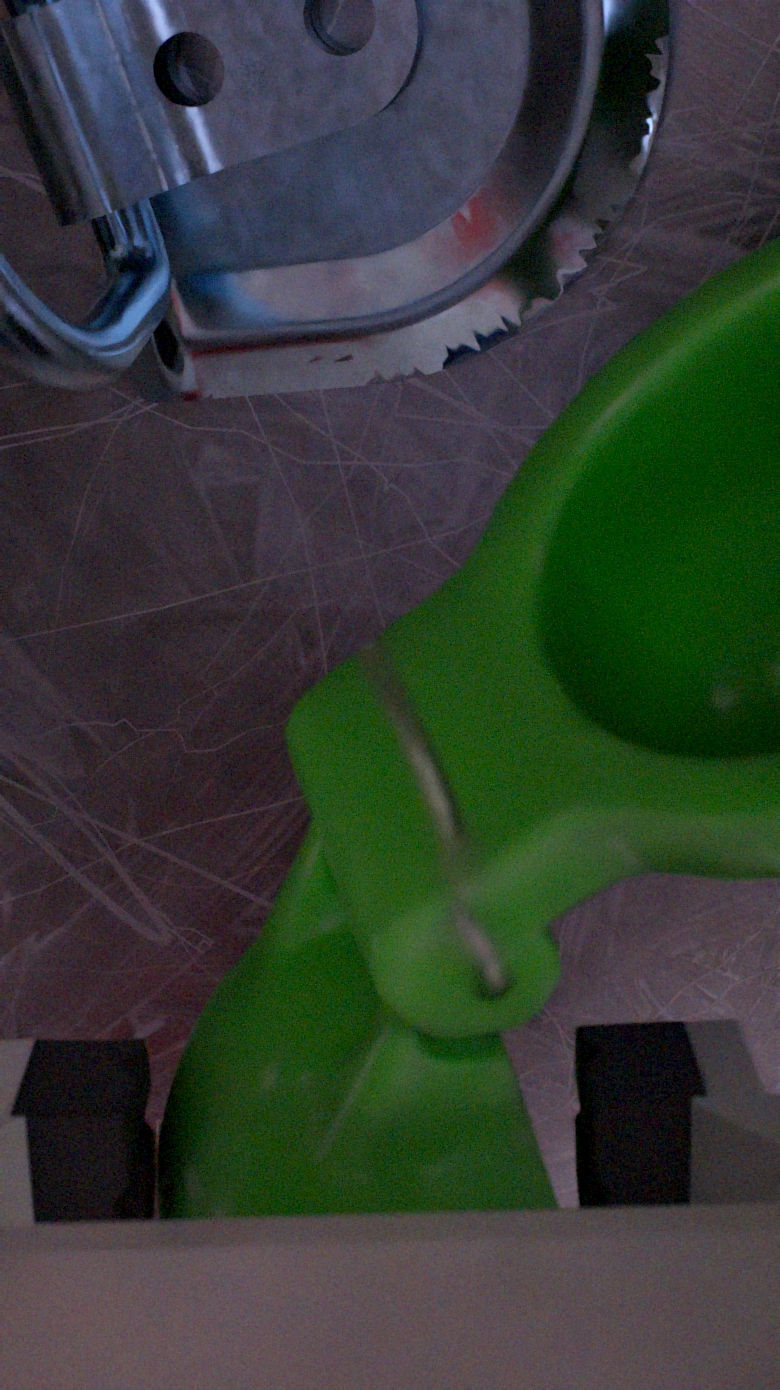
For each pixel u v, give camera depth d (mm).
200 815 319
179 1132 185
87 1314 132
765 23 246
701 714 181
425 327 270
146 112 264
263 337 277
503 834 155
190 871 324
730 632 186
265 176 270
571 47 250
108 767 321
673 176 257
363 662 176
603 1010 311
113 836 326
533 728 160
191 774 316
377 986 158
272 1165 174
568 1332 129
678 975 305
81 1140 177
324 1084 172
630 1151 178
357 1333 130
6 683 320
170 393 288
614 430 179
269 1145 174
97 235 270
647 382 179
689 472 184
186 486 296
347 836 165
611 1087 179
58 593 310
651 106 251
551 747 158
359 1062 167
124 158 263
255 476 292
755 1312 130
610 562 180
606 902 303
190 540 299
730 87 251
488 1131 167
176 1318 132
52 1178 178
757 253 179
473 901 154
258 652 304
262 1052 179
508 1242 139
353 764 169
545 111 255
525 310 267
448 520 286
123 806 323
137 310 255
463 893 154
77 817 327
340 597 296
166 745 316
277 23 258
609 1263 136
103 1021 342
